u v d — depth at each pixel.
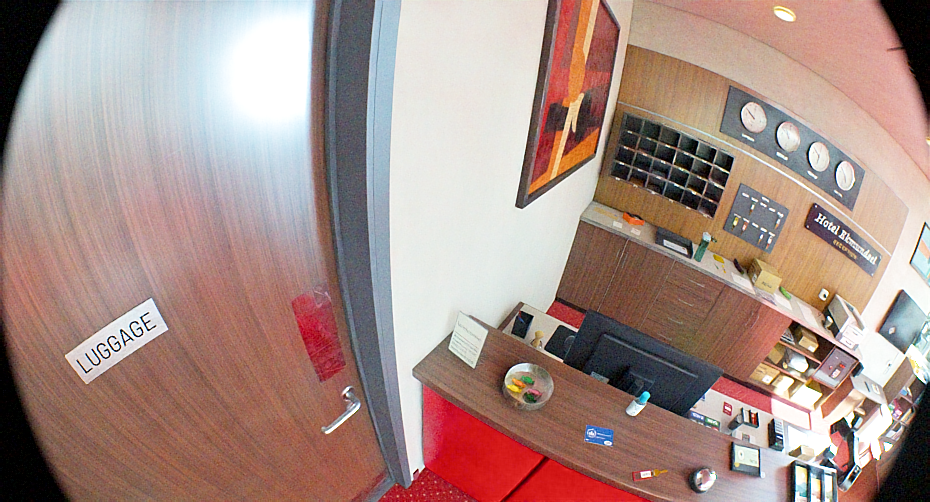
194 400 0.348
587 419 0.735
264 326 0.470
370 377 0.759
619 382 0.920
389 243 0.551
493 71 0.624
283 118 0.375
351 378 0.758
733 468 0.511
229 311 0.396
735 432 0.844
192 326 0.335
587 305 2.604
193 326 0.337
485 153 0.739
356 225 0.507
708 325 1.982
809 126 1.210
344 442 0.830
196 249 0.320
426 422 1.037
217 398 0.396
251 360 0.458
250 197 0.377
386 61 0.379
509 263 1.222
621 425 0.713
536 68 0.790
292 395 0.577
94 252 0.169
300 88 0.376
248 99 0.314
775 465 0.467
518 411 0.754
